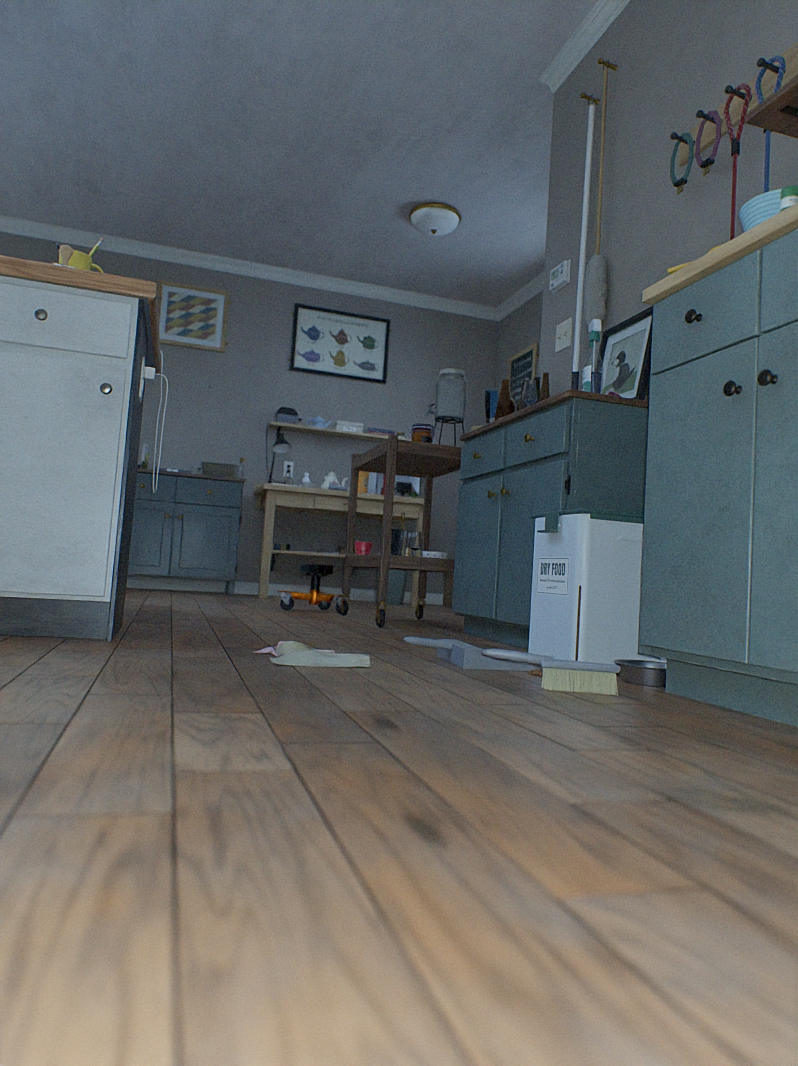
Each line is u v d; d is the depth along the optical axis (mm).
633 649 1850
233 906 464
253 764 797
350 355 5683
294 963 402
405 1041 341
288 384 5539
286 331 5555
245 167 4156
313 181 4257
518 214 4480
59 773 718
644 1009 381
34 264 1784
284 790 712
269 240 5068
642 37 2591
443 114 3561
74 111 3736
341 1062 324
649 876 558
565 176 3055
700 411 1455
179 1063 316
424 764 846
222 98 3552
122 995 362
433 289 5739
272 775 761
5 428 1765
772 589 1244
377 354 5748
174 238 5137
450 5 2880
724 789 825
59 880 485
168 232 5049
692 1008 384
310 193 4396
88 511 1811
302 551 5286
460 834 623
